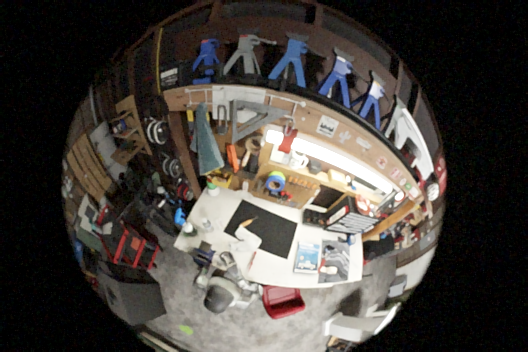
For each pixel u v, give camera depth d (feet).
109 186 4.554
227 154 2.630
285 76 1.141
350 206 2.304
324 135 1.118
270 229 3.114
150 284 2.474
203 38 0.692
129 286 1.255
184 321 2.113
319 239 3.027
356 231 2.954
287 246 2.844
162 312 1.876
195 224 2.907
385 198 1.362
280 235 3.030
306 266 2.427
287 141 1.576
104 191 3.883
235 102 1.041
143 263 3.156
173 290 3.168
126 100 1.950
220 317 2.807
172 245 4.649
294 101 0.932
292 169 2.583
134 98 2.140
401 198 1.327
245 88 0.961
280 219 3.336
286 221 3.314
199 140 1.262
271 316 2.104
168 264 3.969
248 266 2.440
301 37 0.570
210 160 1.432
